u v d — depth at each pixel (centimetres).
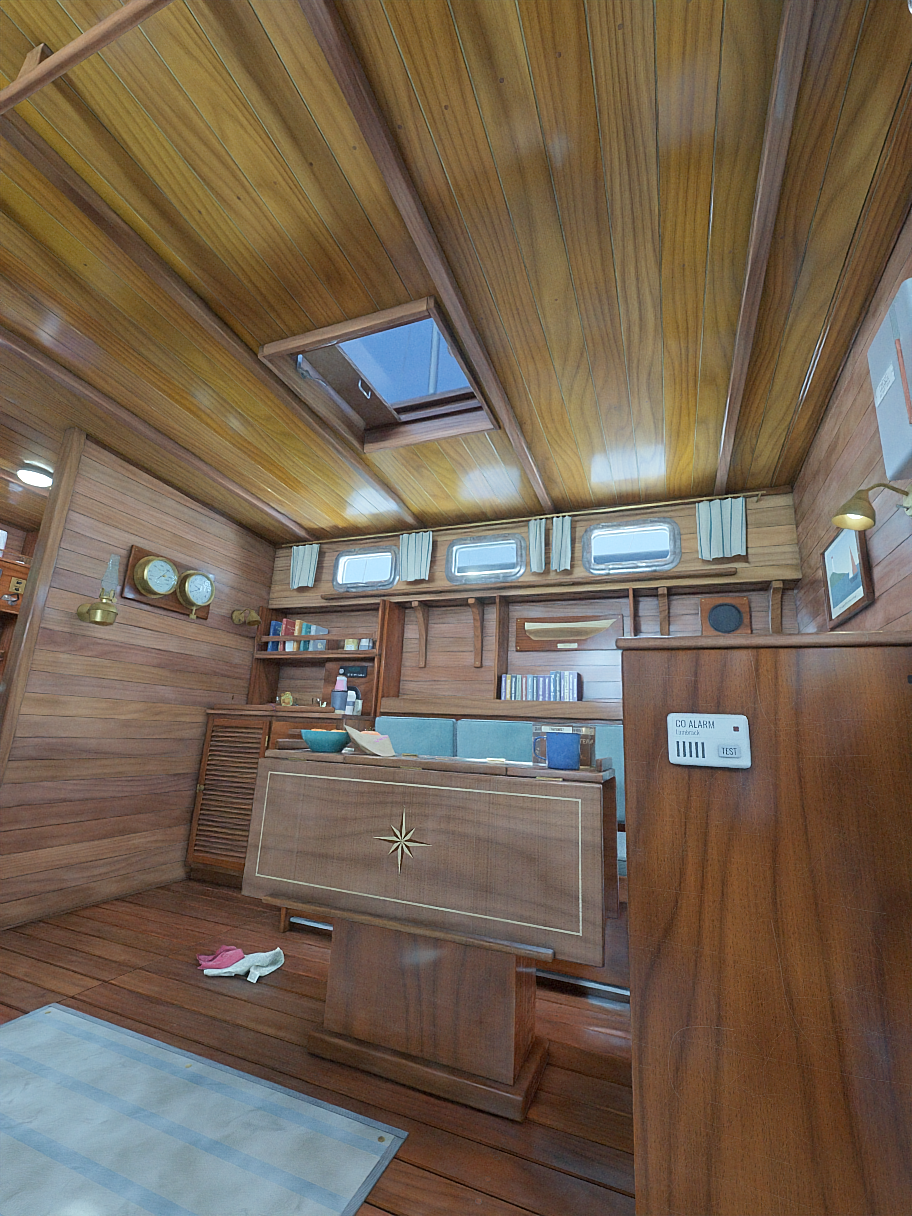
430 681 300.3
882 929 72.1
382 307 157.6
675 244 133.0
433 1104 115.9
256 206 130.6
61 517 222.0
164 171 123.9
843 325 153.2
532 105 106.9
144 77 106.6
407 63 101.7
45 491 288.6
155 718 259.9
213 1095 114.9
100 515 238.8
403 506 277.4
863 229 126.4
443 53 99.9
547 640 278.6
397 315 155.5
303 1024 144.7
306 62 102.5
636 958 81.9
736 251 133.7
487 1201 92.4
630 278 142.9
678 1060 77.0
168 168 123.2
